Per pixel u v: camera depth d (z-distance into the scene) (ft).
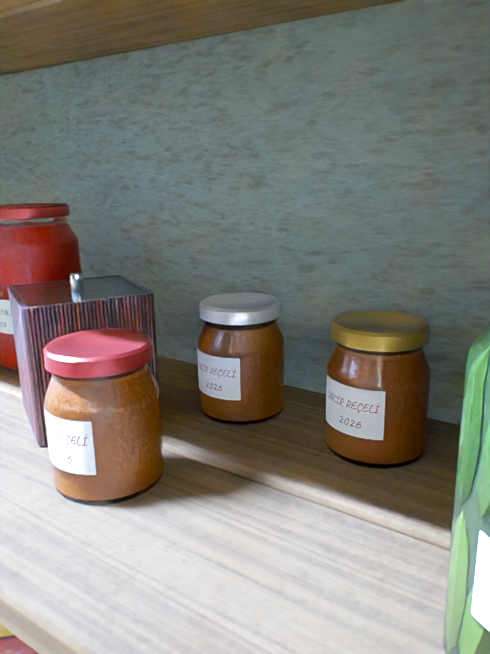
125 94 2.093
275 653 0.834
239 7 1.424
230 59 1.806
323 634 0.866
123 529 1.129
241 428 1.557
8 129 2.537
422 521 1.136
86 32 1.650
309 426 1.562
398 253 1.631
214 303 1.578
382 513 1.165
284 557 1.039
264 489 1.260
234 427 1.564
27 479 1.319
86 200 2.345
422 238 1.582
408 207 1.585
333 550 1.055
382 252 1.658
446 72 1.452
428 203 1.551
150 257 2.206
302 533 1.106
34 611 0.923
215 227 1.991
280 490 1.277
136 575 1.000
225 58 1.816
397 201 1.599
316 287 1.811
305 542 1.079
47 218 1.936
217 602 0.934
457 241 1.529
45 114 2.372
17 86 2.436
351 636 0.862
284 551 1.055
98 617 0.908
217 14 1.484
